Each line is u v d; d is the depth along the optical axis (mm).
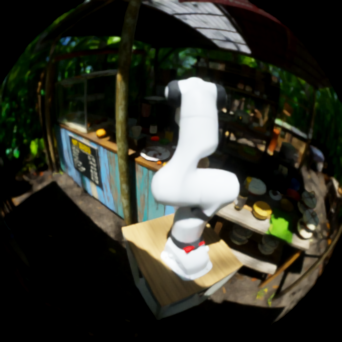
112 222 1807
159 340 673
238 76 2491
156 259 642
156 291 513
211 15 1079
